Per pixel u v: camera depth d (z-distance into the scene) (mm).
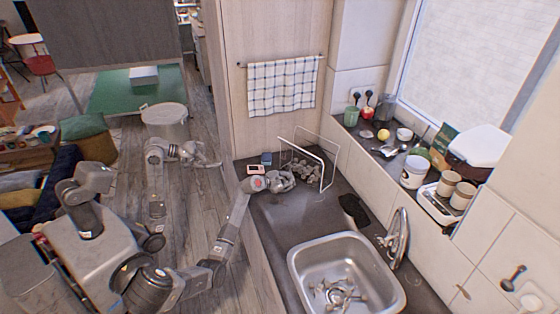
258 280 1858
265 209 1552
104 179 829
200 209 2781
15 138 2861
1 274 765
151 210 1279
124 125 3935
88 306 947
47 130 2887
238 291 2162
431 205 1148
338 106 1761
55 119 4046
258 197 1620
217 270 1152
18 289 734
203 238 2525
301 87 1671
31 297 744
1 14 5000
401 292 1203
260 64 1515
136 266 864
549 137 728
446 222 1105
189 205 2820
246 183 1380
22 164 3030
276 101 1673
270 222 1484
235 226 1332
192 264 2332
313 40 1586
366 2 1454
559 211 739
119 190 2976
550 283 786
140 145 3581
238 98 1640
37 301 760
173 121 3038
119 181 3080
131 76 4293
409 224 1279
